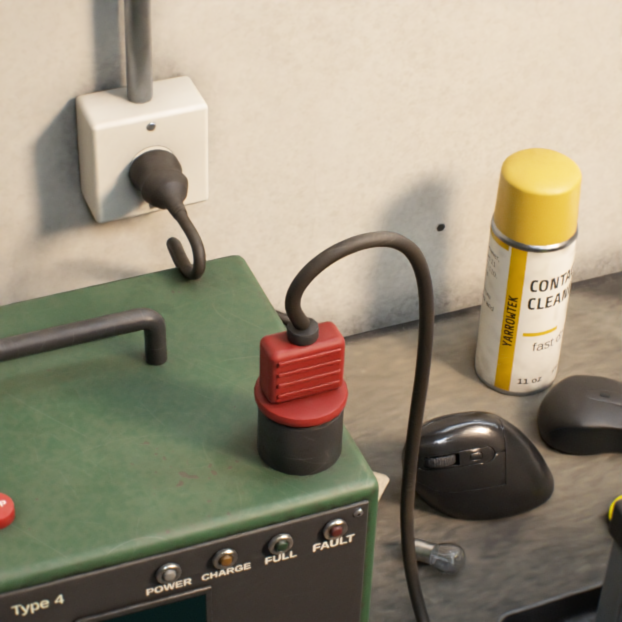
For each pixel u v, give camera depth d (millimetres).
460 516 1251
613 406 1303
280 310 1392
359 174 1335
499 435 1237
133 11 1134
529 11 1299
